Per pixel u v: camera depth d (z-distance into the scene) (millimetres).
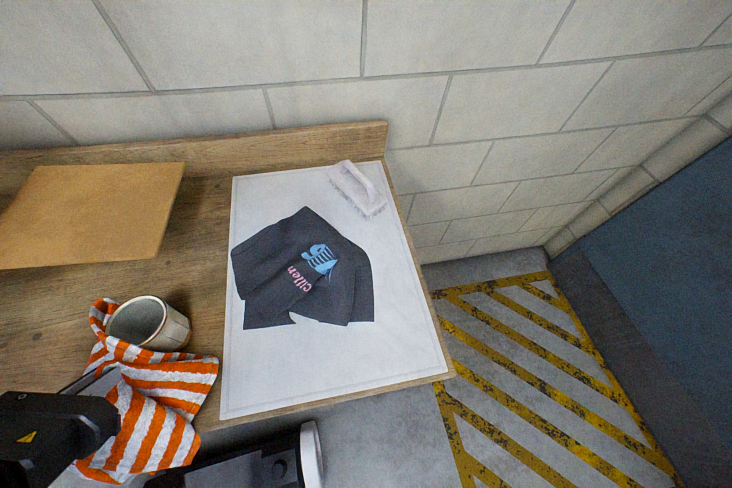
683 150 961
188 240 598
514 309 1396
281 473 846
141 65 499
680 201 938
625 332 1166
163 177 506
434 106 683
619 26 609
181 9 446
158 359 407
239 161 675
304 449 920
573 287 1370
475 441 1111
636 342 1132
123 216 460
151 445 395
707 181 874
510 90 686
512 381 1227
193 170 672
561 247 1476
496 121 761
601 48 642
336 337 505
